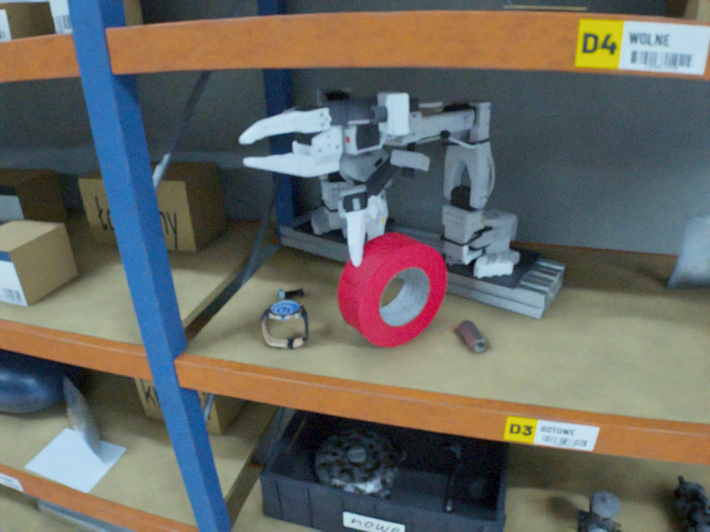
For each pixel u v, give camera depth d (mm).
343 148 513
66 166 1200
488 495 891
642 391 563
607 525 747
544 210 948
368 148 513
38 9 643
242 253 941
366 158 641
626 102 825
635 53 363
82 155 1172
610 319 704
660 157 848
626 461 953
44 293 809
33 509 1300
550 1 789
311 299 782
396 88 920
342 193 635
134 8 841
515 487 918
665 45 355
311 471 958
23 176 1055
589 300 754
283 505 840
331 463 930
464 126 601
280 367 631
